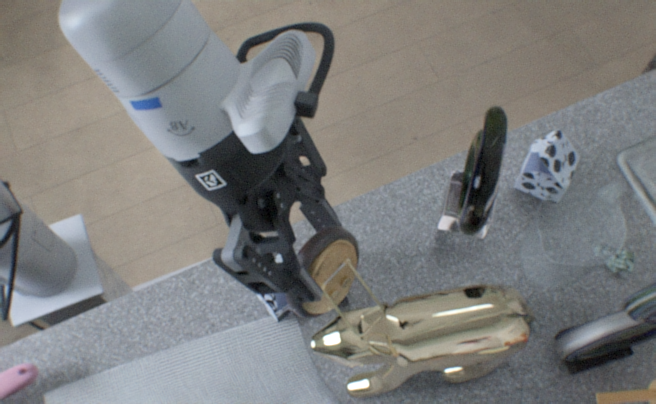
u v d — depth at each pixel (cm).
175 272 183.1
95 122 202.6
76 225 109.9
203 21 41.1
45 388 84.9
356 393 82.6
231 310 88.2
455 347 70.8
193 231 188.9
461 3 216.4
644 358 84.8
